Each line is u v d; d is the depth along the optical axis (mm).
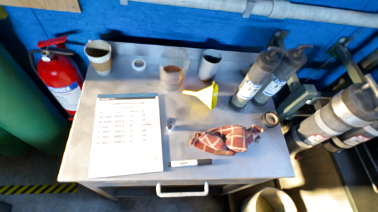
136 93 704
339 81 957
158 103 706
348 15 699
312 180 1105
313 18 695
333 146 809
